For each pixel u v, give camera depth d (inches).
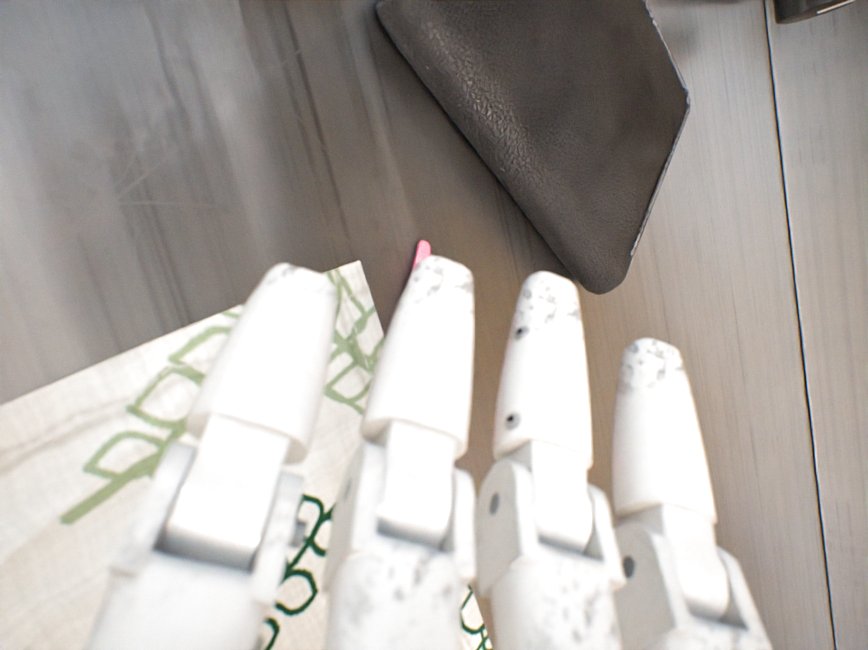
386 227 5.58
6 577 3.58
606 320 8.16
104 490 3.94
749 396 11.66
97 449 3.91
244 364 2.48
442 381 2.91
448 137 6.14
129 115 4.08
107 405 3.95
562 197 6.38
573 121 6.45
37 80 3.72
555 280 3.76
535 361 3.32
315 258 5.06
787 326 13.18
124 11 4.06
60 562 3.76
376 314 5.45
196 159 4.39
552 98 6.20
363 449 2.64
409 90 5.78
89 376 3.88
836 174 12.22
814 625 14.41
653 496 3.10
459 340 3.10
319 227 5.09
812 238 12.91
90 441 3.88
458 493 2.62
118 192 4.03
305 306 2.77
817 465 14.37
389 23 5.21
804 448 13.95
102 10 3.97
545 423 3.07
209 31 4.46
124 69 4.06
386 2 5.08
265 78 4.76
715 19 10.64
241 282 4.62
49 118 3.76
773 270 12.60
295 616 4.88
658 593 2.75
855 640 15.04
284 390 2.48
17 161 3.65
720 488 10.71
